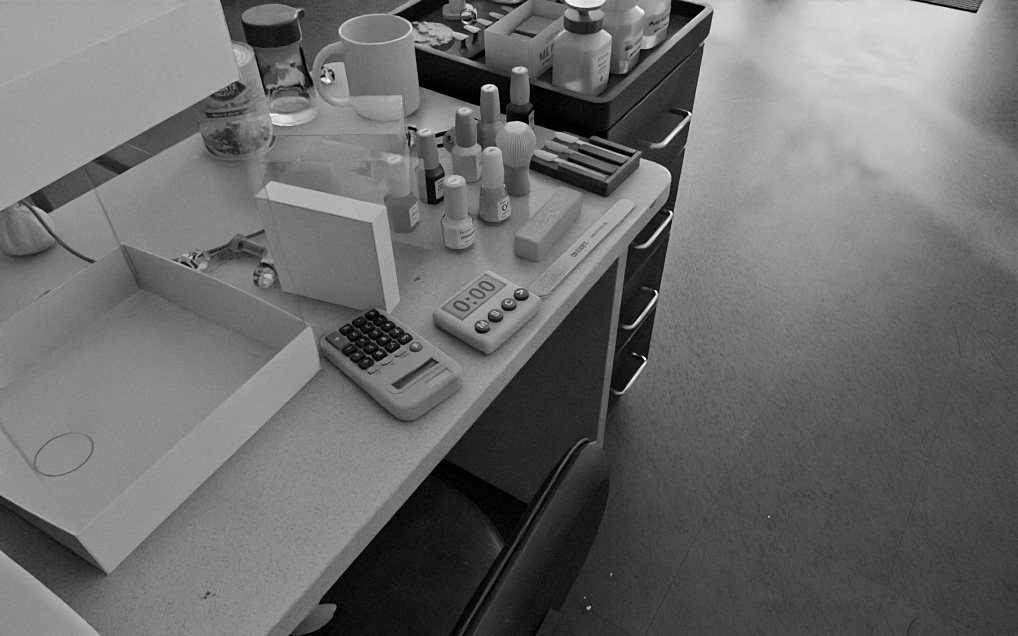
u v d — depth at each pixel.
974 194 2.118
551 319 0.675
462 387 0.608
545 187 0.812
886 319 1.761
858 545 1.350
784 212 2.059
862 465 1.471
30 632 0.365
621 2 0.911
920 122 2.397
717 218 2.041
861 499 1.417
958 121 2.402
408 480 0.553
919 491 1.430
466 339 0.636
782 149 2.286
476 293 0.662
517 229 0.759
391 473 0.550
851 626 1.246
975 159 2.245
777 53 2.743
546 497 0.579
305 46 2.773
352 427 0.580
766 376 1.634
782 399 1.588
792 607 1.269
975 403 1.583
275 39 0.827
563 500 0.578
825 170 2.204
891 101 2.492
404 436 0.573
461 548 0.853
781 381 1.624
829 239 1.974
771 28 2.893
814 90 2.546
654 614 1.259
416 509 0.888
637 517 1.386
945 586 1.296
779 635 1.235
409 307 0.676
